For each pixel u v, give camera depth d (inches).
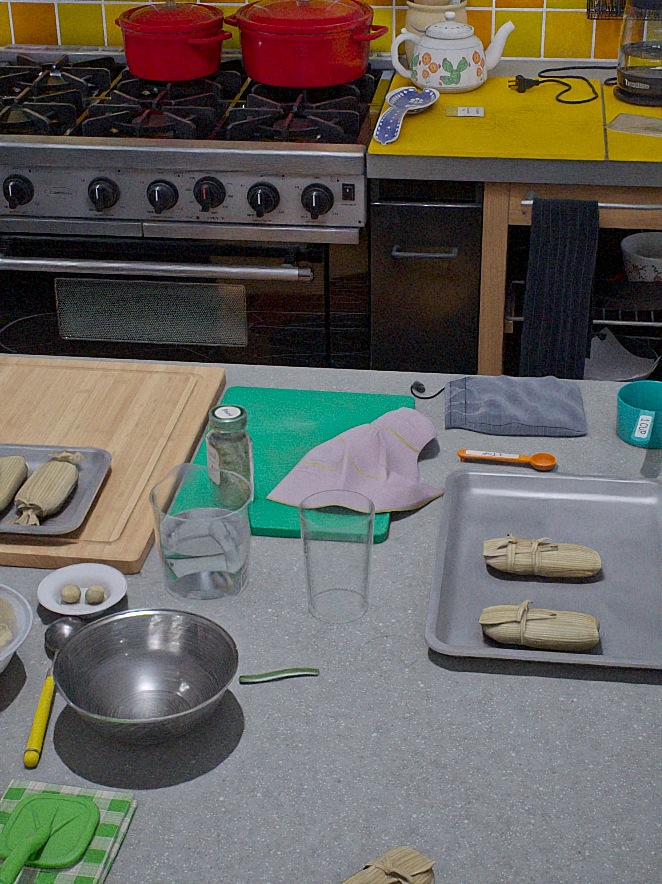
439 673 56.64
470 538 64.61
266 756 52.69
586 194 113.13
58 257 123.78
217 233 117.65
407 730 53.80
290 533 64.83
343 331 123.90
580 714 54.45
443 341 120.35
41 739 52.97
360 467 68.18
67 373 77.41
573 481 67.34
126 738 51.57
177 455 69.80
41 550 62.92
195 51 126.67
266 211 115.38
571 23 132.98
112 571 61.52
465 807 50.33
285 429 72.48
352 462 67.89
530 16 133.17
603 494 67.23
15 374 77.39
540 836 49.10
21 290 125.66
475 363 120.91
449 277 117.70
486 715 54.47
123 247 122.61
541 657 55.98
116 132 121.36
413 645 58.18
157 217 117.90
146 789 51.30
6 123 120.16
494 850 48.58
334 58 124.12
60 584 61.07
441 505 67.16
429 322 119.73
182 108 121.28
